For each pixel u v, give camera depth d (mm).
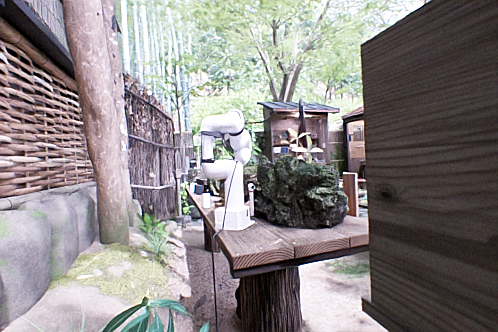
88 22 1361
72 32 1358
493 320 248
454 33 267
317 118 6561
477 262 258
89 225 1769
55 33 1870
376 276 390
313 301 1659
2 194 1201
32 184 1454
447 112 278
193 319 1477
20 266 979
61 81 1834
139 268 1615
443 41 278
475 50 250
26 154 1381
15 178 1276
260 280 1210
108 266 1473
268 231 962
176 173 4183
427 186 304
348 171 7527
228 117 1063
